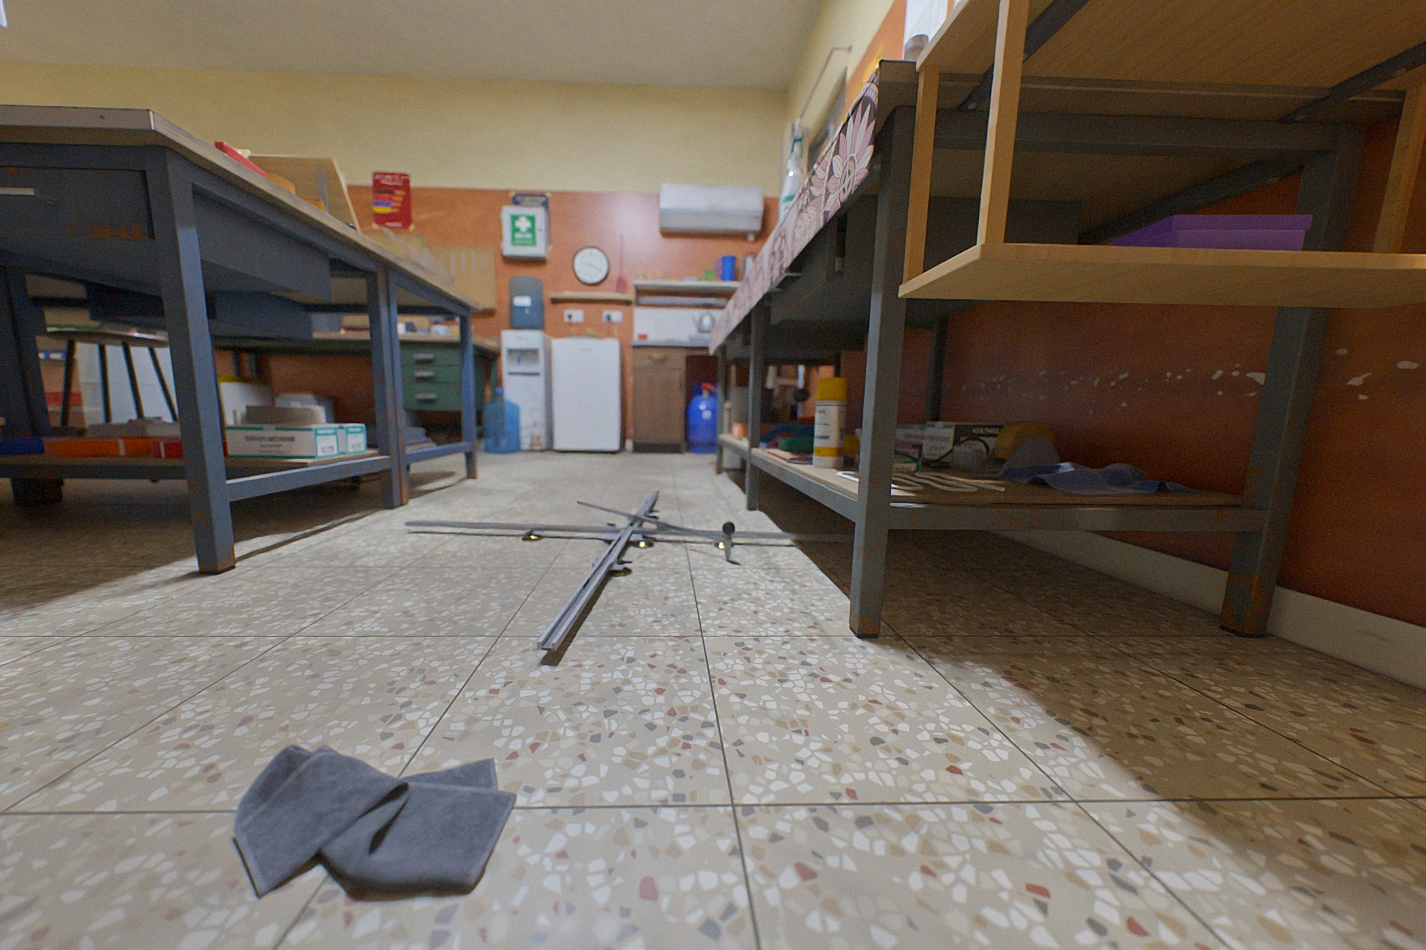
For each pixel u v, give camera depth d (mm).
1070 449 1090
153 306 1645
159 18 3060
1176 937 300
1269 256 439
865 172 581
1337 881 338
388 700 530
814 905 316
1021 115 600
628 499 1747
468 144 3634
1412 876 342
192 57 3400
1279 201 725
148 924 298
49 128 760
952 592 878
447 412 3911
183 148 814
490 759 433
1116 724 507
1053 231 851
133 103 3526
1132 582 936
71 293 1912
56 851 346
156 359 2063
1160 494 738
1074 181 777
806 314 1203
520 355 3626
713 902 317
